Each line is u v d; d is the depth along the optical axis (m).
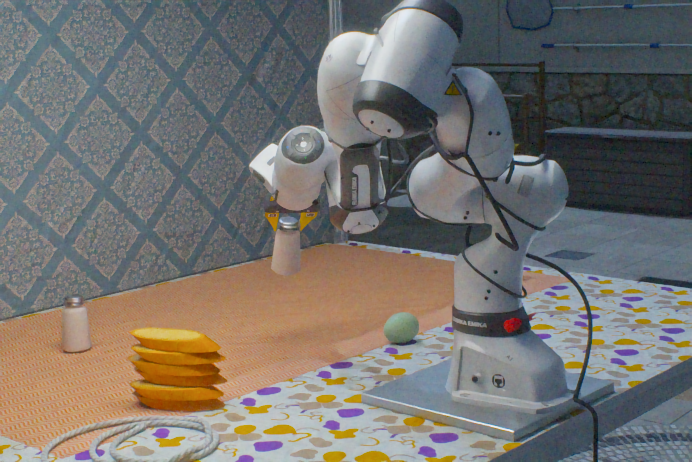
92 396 2.058
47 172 2.646
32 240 2.635
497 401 1.893
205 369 1.961
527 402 1.882
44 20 2.602
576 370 2.131
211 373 1.962
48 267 2.673
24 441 1.848
